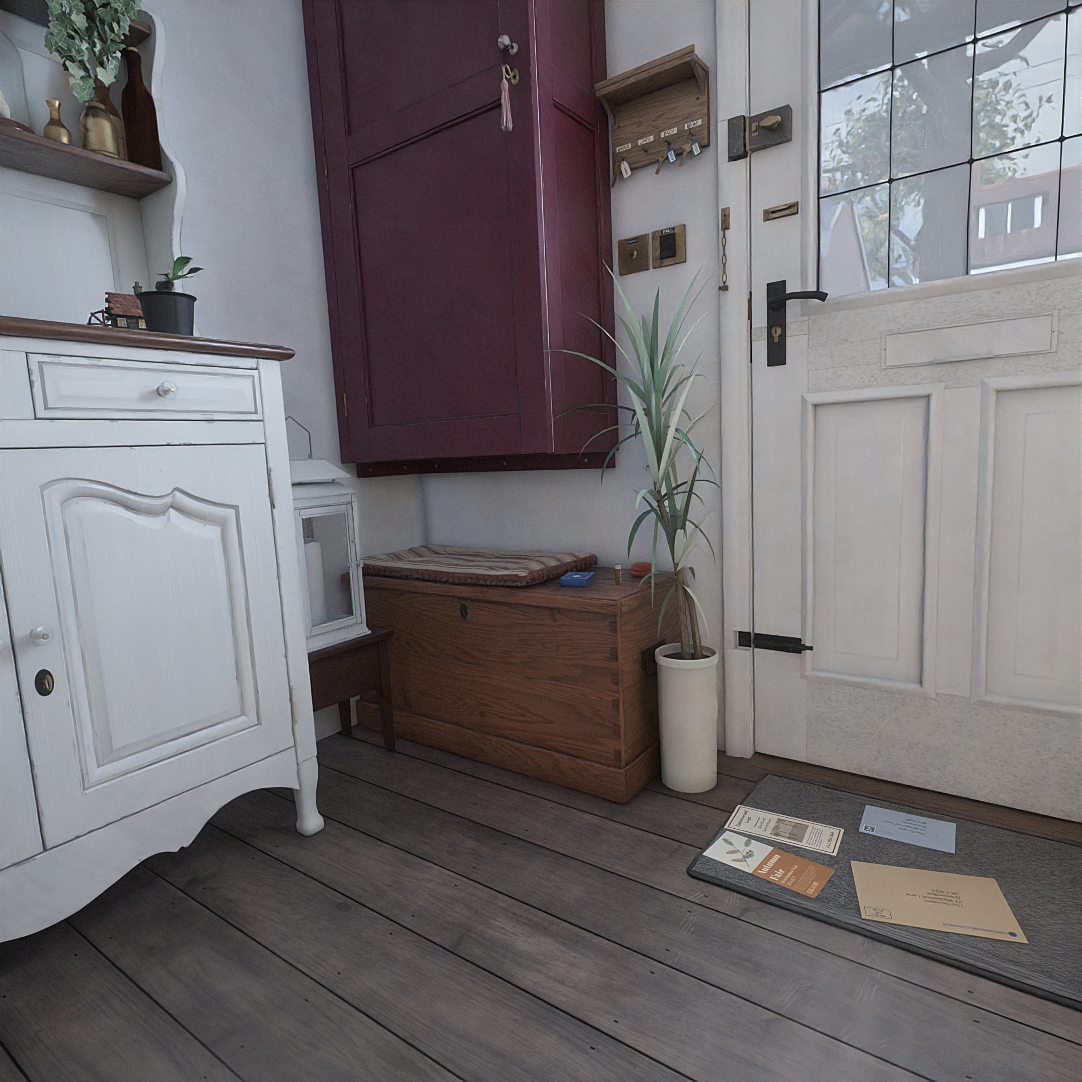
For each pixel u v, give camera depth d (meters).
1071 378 1.236
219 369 1.240
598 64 1.650
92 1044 0.940
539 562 1.671
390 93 1.695
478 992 1.000
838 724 1.570
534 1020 0.946
